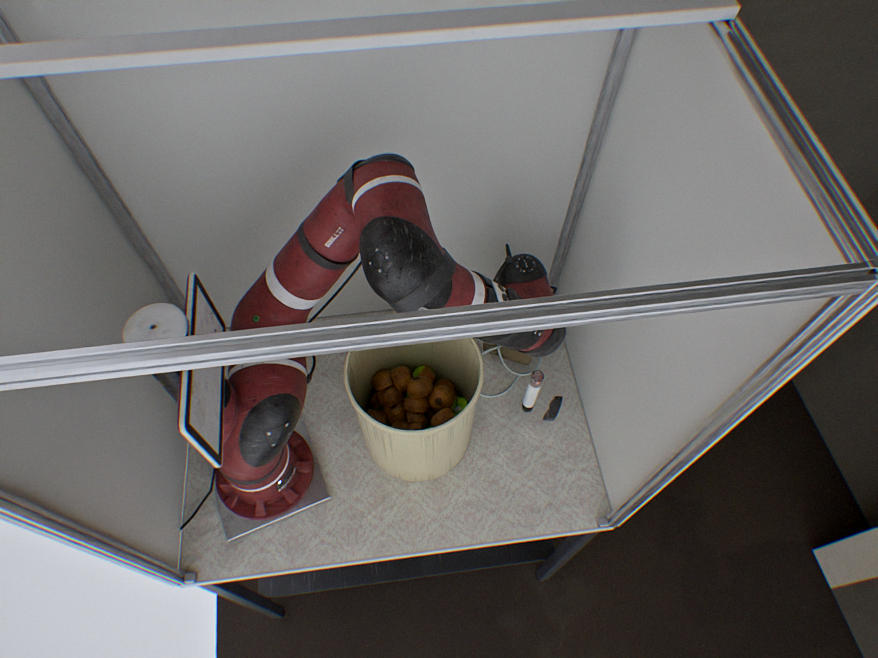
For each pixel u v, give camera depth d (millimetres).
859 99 1485
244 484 1137
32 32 826
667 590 1959
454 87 990
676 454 900
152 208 1134
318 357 1467
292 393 1014
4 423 739
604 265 1163
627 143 996
